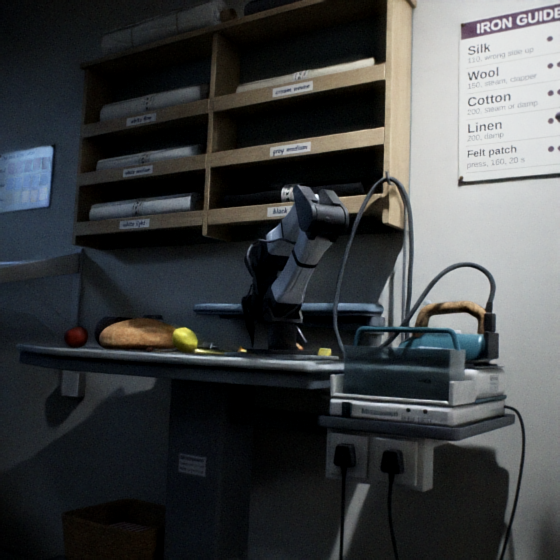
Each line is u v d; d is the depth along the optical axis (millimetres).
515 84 1691
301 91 1874
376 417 1335
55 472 2462
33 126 2727
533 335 1618
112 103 2338
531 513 1580
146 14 2437
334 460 1346
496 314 1670
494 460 1638
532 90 1667
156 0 2417
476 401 1378
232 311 1985
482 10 1762
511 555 1594
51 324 2548
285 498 1938
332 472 1372
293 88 1889
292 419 1624
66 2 2696
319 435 1899
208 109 2050
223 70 2085
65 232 2555
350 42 1951
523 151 1666
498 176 1694
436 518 1700
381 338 1756
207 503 1697
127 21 2488
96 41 2570
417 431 1274
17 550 2538
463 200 1743
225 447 1704
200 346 2007
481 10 1763
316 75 1898
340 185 1819
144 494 2222
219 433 1699
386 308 1828
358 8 1880
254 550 1976
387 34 1750
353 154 1888
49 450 2490
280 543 1932
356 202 1750
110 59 2290
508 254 1668
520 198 1665
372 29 1917
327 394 1898
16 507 2562
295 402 1950
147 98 2229
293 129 2028
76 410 2432
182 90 2156
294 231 1558
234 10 2119
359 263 1884
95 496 2341
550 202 1626
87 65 2351
